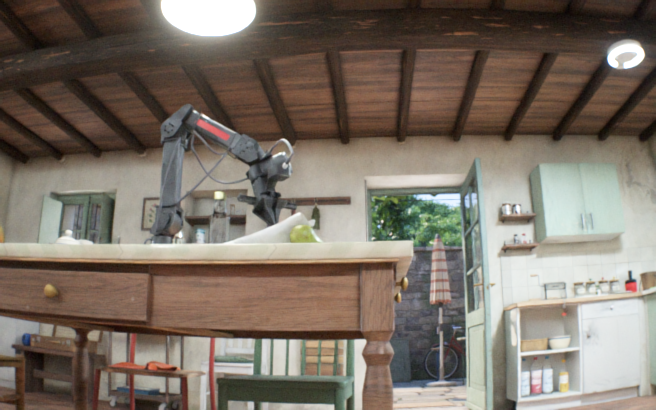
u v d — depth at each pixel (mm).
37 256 1150
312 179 4712
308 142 4816
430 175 4631
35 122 4295
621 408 3060
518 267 4282
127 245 1131
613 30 2638
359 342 4271
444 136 4695
